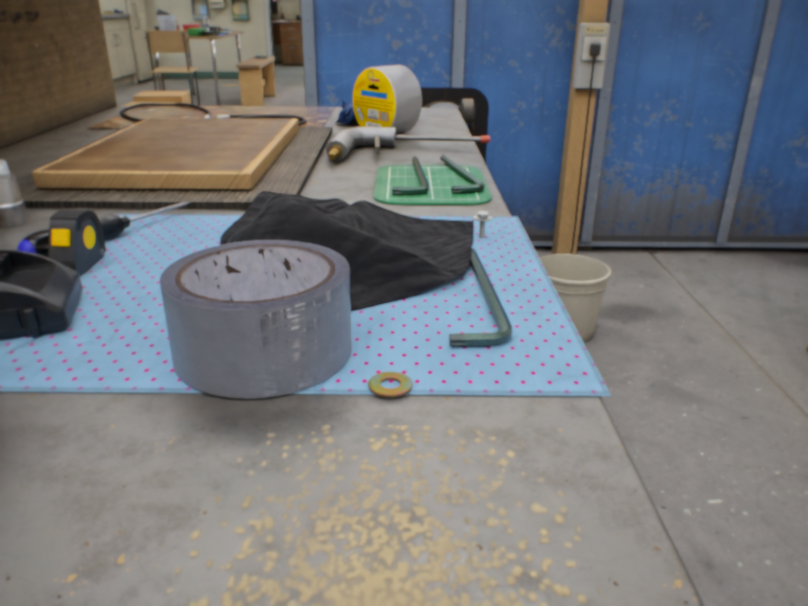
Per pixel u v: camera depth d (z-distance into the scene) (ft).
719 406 6.481
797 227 10.179
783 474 5.554
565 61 9.186
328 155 2.834
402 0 8.875
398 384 1.245
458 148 3.233
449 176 2.685
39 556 0.862
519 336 1.425
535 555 0.867
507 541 0.889
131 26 29.503
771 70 9.217
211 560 0.857
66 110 3.782
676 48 9.105
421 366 1.307
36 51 3.468
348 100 9.427
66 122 3.783
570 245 9.725
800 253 10.420
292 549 0.875
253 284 1.443
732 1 8.852
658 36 9.041
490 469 1.026
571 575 0.837
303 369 1.207
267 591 0.813
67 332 1.432
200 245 1.940
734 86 9.310
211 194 2.359
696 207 10.056
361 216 1.948
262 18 31.479
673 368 7.146
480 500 0.962
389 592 0.812
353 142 3.110
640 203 10.036
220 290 1.407
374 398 1.206
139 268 1.773
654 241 10.294
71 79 3.836
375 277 1.618
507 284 1.685
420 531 0.903
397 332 1.439
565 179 9.311
